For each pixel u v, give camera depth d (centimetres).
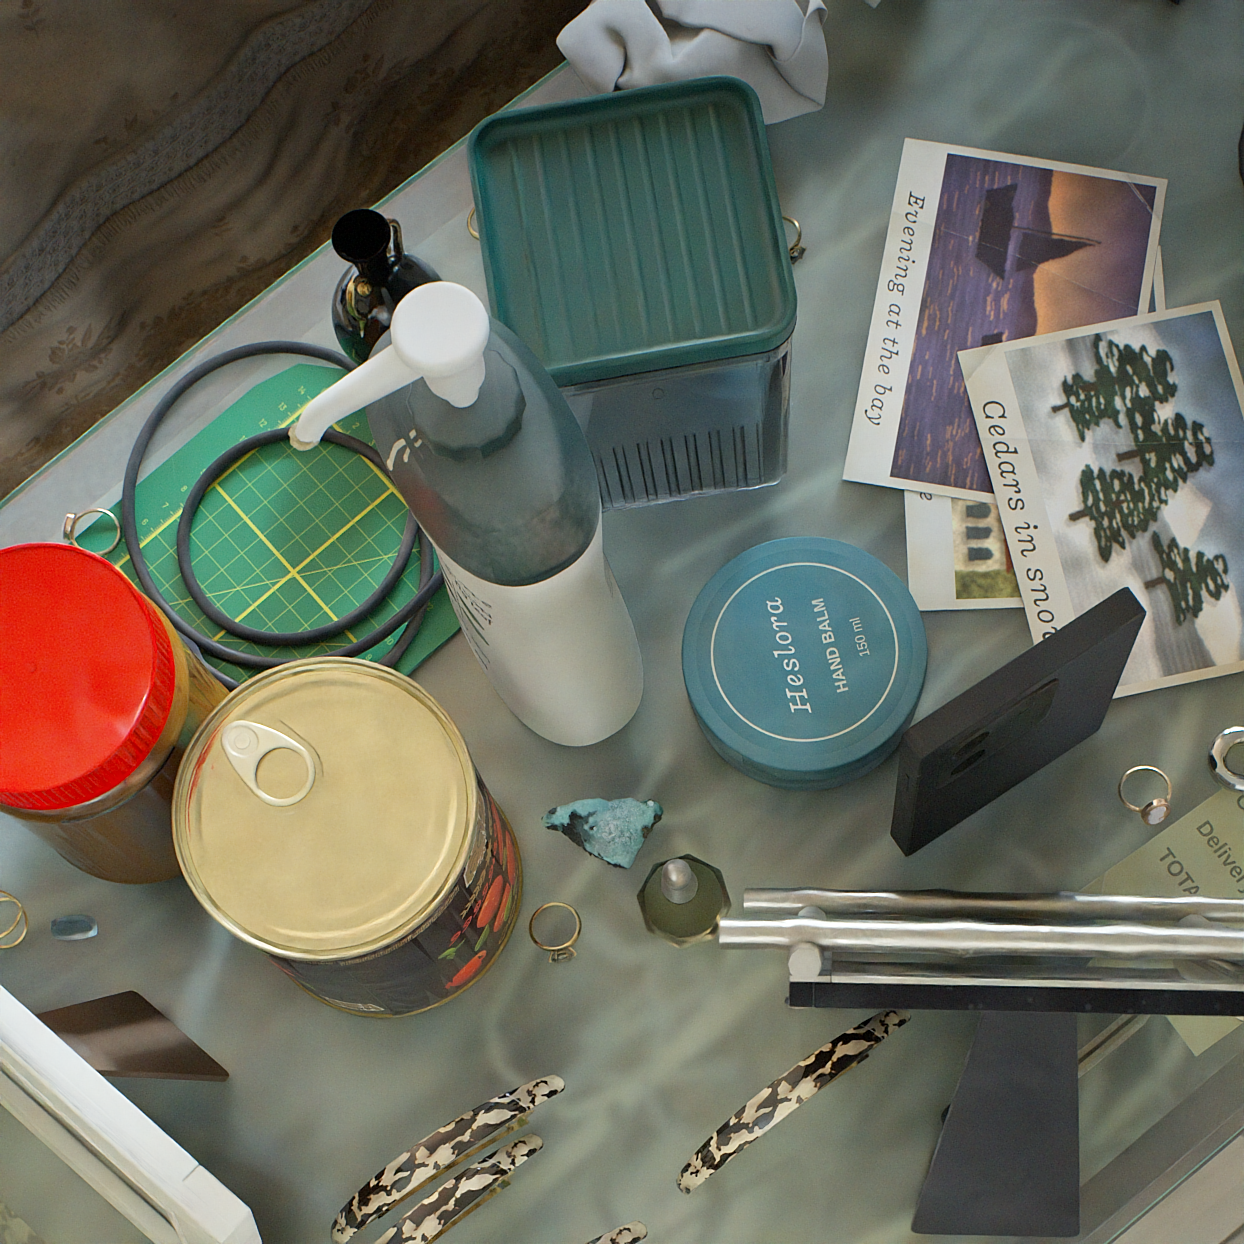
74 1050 78.7
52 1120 85.3
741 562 85.3
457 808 76.7
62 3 132.0
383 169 166.8
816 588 84.9
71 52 135.2
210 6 138.6
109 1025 83.2
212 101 144.5
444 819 76.8
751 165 76.8
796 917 67.7
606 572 78.2
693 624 85.1
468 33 158.5
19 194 140.7
